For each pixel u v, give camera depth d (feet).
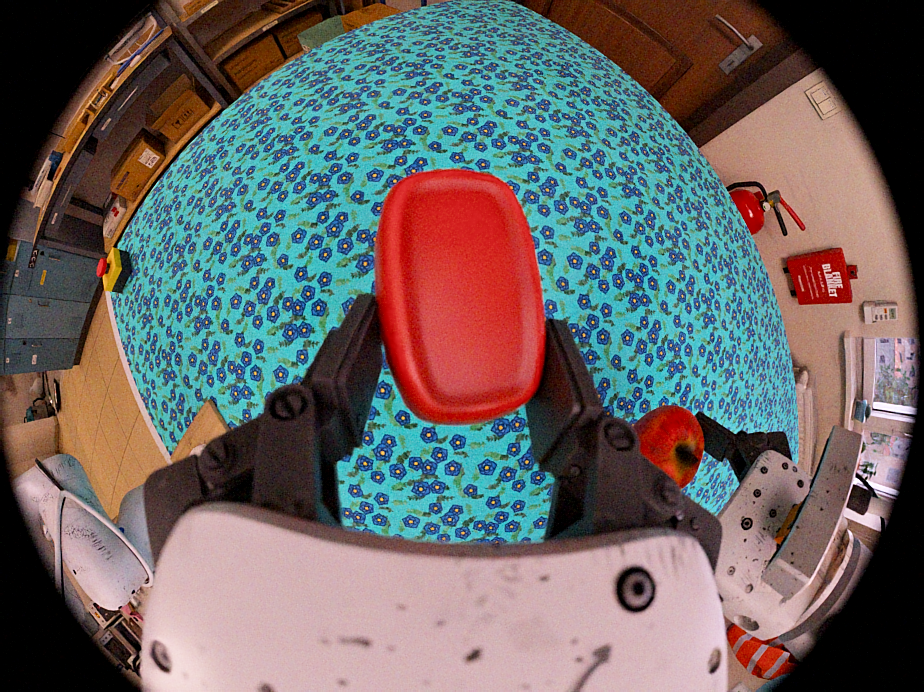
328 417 0.193
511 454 1.181
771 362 1.321
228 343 1.084
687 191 1.223
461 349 0.253
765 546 0.192
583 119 1.167
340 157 1.095
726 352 1.264
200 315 1.066
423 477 1.159
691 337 1.236
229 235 1.066
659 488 0.171
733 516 0.289
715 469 1.288
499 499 1.184
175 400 1.061
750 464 0.352
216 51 1.568
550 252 1.169
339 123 1.085
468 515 1.177
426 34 1.086
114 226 2.356
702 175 1.234
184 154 0.998
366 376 0.263
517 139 1.147
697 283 1.233
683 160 1.220
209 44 1.506
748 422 1.308
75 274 1.840
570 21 1.663
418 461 1.156
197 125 2.542
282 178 1.077
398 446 1.149
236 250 1.073
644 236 1.201
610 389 1.204
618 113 1.181
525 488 1.190
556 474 0.230
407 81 1.098
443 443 1.161
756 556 0.193
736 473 0.409
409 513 1.160
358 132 1.095
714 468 1.287
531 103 1.146
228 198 1.055
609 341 1.197
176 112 1.940
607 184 1.182
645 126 1.196
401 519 1.158
